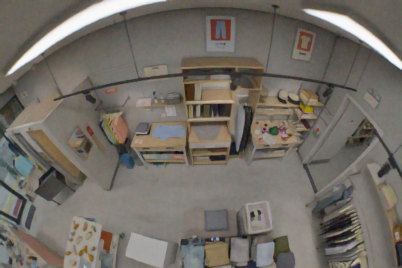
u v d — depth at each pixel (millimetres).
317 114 2476
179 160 3121
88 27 835
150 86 2437
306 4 355
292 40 1721
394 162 384
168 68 2200
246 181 2911
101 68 2069
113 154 3115
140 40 1807
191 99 2224
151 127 2978
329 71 1902
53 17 191
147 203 2645
